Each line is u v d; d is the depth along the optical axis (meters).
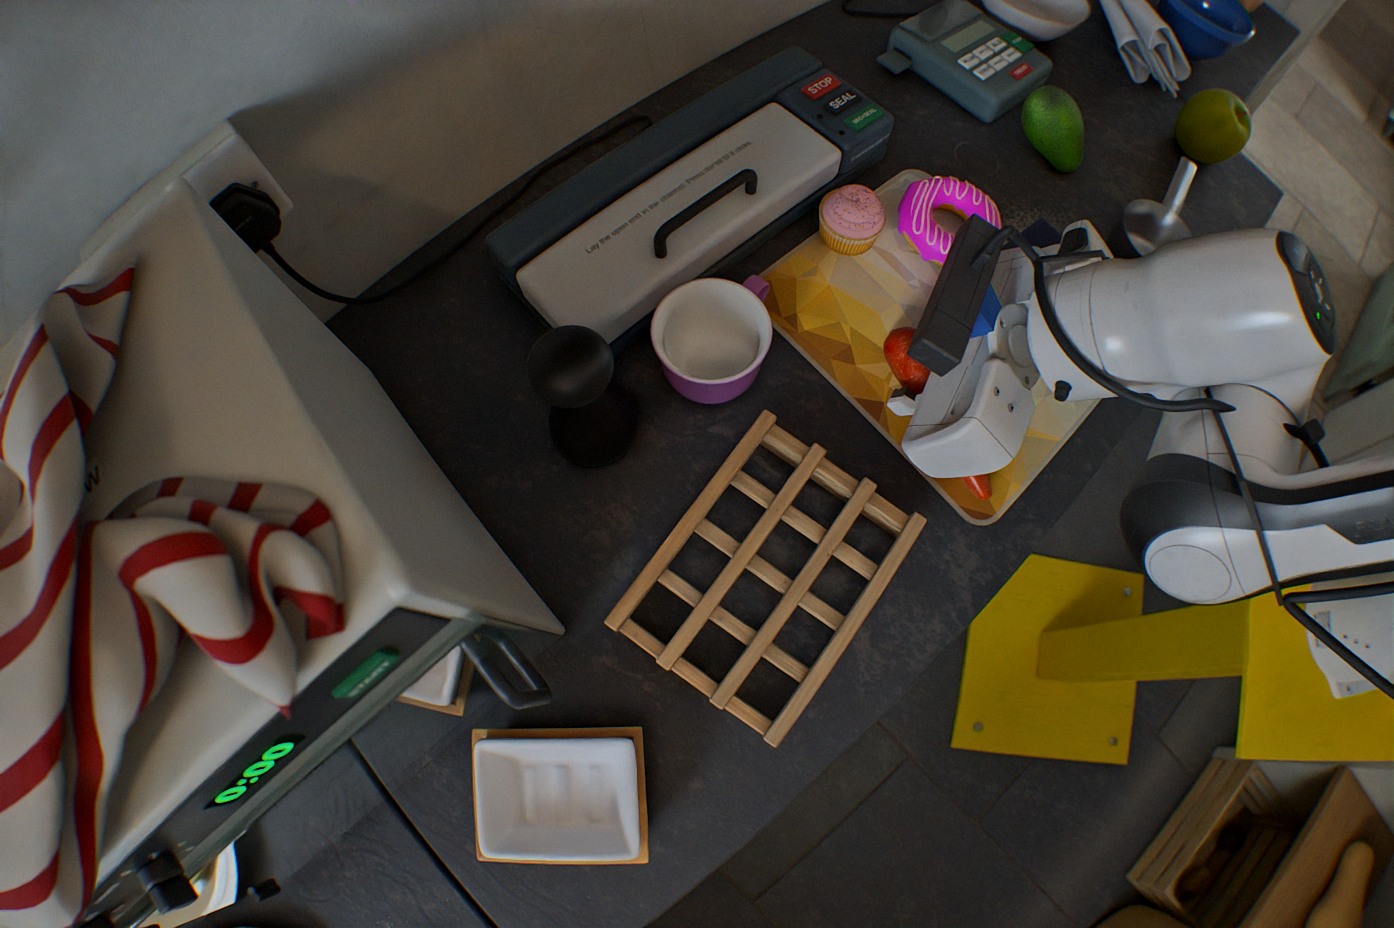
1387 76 2.187
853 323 0.573
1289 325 0.256
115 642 0.174
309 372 0.301
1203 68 0.726
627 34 0.577
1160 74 0.641
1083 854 1.202
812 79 0.587
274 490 0.230
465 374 0.559
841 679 0.483
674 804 0.454
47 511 0.171
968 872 1.202
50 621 0.159
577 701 0.477
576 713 0.475
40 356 0.195
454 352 0.566
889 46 0.674
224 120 0.357
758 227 0.559
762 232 0.578
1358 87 2.107
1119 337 0.339
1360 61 2.196
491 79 0.514
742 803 0.455
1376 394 1.304
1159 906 1.110
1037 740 1.275
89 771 0.162
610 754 0.435
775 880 1.209
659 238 0.496
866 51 0.693
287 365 0.265
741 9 0.653
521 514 0.521
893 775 1.272
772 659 0.460
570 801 0.433
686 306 0.524
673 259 0.518
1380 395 1.280
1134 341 0.333
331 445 0.247
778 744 0.433
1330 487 0.237
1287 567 0.264
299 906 0.417
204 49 0.312
